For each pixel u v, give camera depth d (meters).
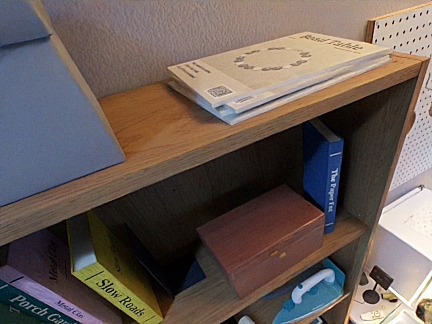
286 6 0.456
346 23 0.540
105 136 0.221
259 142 0.573
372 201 0.568
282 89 0.289
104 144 0.225
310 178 0.582
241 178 0.608
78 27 0.336
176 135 0.270
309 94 0.308
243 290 0.502
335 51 0.352
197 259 0.606
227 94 0.282
